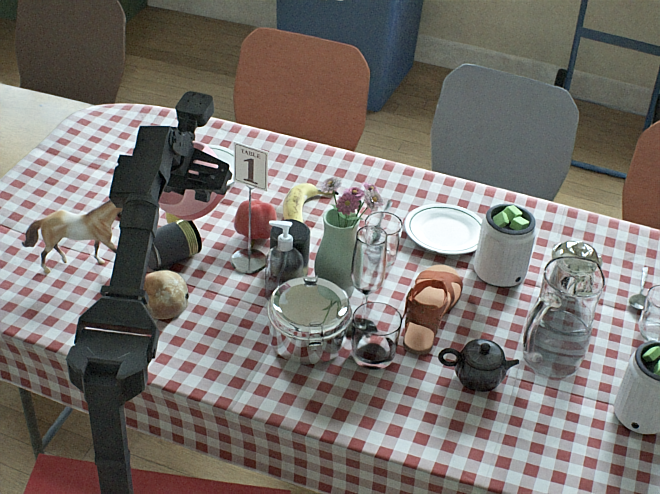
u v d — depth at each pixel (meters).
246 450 1.645
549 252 1.979
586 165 3.560
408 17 3.747
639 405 1.559
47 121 2.255
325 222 1.731
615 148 3.709
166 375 1.626
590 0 3.746
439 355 1.662
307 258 1.842
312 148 2.199
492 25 3.956
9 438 2.399
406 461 1.511
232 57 4.071
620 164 3.620
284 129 2.689
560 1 3.793
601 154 3.666
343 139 2.643
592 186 3.487
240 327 1.749
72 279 1.818
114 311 1.207
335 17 3.585
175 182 1.415
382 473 1.542
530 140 2.522
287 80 2.632
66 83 2.874
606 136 3.775
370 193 1.656
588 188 3.475
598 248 1.995
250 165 1.758
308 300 1.692
